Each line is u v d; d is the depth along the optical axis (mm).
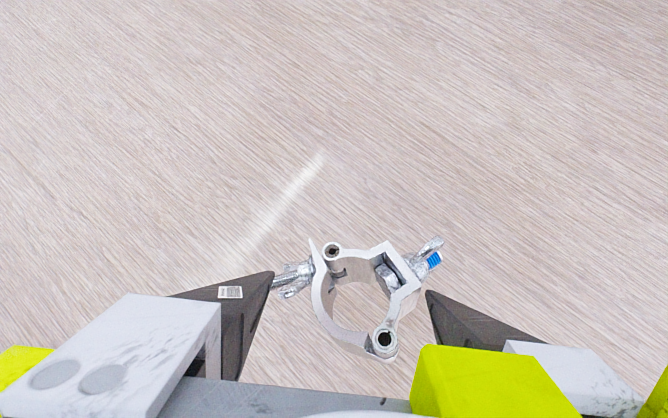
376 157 246
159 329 59
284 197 245
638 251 211
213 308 67
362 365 209
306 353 214
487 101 250
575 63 251
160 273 239
